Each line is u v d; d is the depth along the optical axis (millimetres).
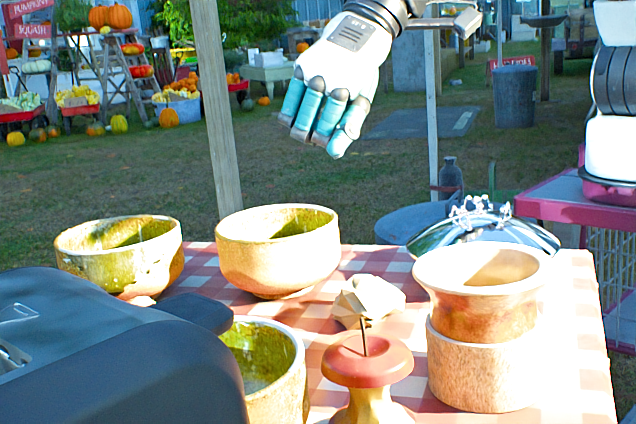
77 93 7769
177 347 242
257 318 488
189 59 14488
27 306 269
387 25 666
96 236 769
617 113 1034
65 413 211
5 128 7710
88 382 220
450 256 527
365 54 644
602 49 1018
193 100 8010
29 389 212
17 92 9113
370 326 624
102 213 4541
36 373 217
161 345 240
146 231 782
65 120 7736
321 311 666
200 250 871
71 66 10208
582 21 8423
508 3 17132
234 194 2941
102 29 8118
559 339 576
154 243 683
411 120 6994
